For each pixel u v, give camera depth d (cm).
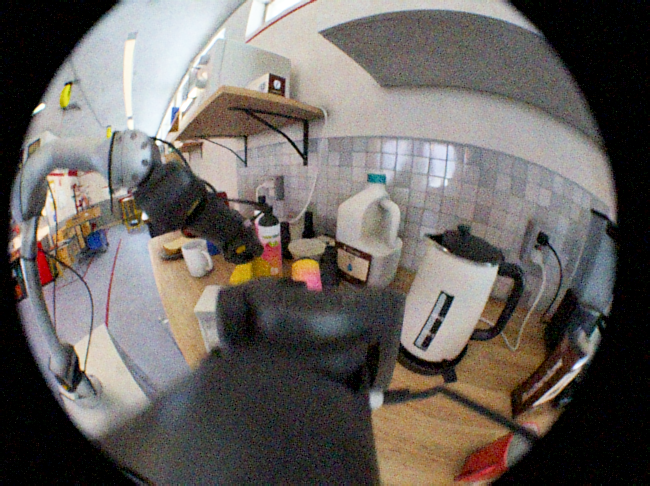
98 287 134.4
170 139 247.7
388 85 41.9
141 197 14.4
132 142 11.0
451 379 17.3
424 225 49.3
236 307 5.6
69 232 157.3
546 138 15.7
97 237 204.8
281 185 82.4
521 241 29.4
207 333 30.7
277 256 46.2
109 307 114.2
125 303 129.3
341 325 6.1
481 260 17.0
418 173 46.3
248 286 9.0
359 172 58.3
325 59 50.1
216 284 47.2
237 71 41.0
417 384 21.2
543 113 13.0
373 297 7.7
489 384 15.5
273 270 46.9
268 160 85.2
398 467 8.3
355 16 15.0
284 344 5.6
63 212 150.5
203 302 35.8
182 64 129.1
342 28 18.6
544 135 15.9
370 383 7.6
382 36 19.0
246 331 5.9
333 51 46.8
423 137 42.0
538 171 21.2
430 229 48.4
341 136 58.4
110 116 168.5
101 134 222.7
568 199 14.5
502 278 35.0
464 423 11.1
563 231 17.5
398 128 45.7
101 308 107.0
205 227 22.4
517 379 12.5
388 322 7.9
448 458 6.5
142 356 83.8
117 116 186.2
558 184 16.6
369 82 45.1
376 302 7.2
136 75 102.8
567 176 13.2
